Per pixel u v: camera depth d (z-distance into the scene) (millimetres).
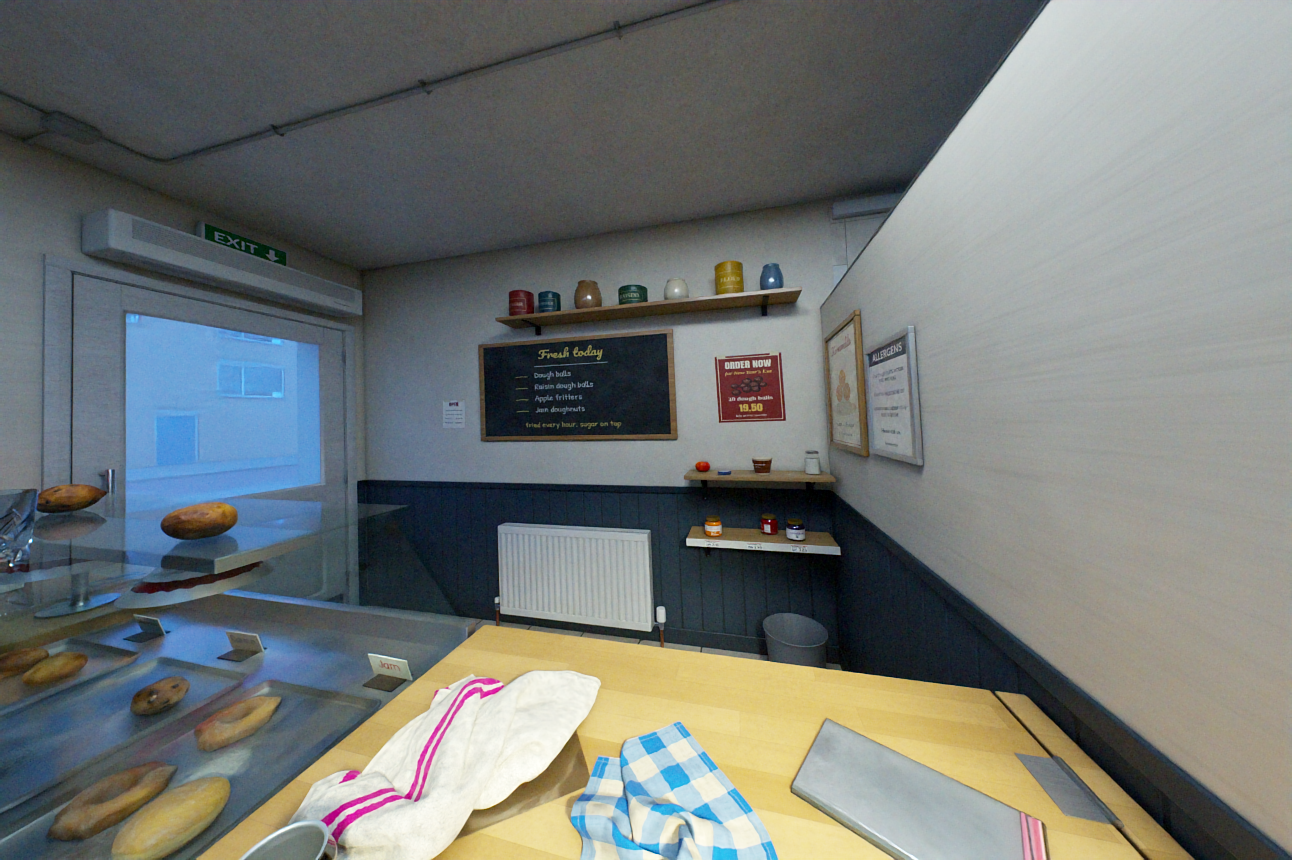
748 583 1738
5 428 1184
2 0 843
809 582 1674
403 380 2251
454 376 2162
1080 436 427
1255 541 284
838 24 936
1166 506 343
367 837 330
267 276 1728
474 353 2132
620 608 1784
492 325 2106
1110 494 395
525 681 514
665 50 992
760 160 1426
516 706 470
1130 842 347
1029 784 398
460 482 2128
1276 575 274
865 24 938
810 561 1668
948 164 655
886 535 1016
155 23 898
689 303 1678
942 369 707
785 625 1636
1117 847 339
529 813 380
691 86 1102
